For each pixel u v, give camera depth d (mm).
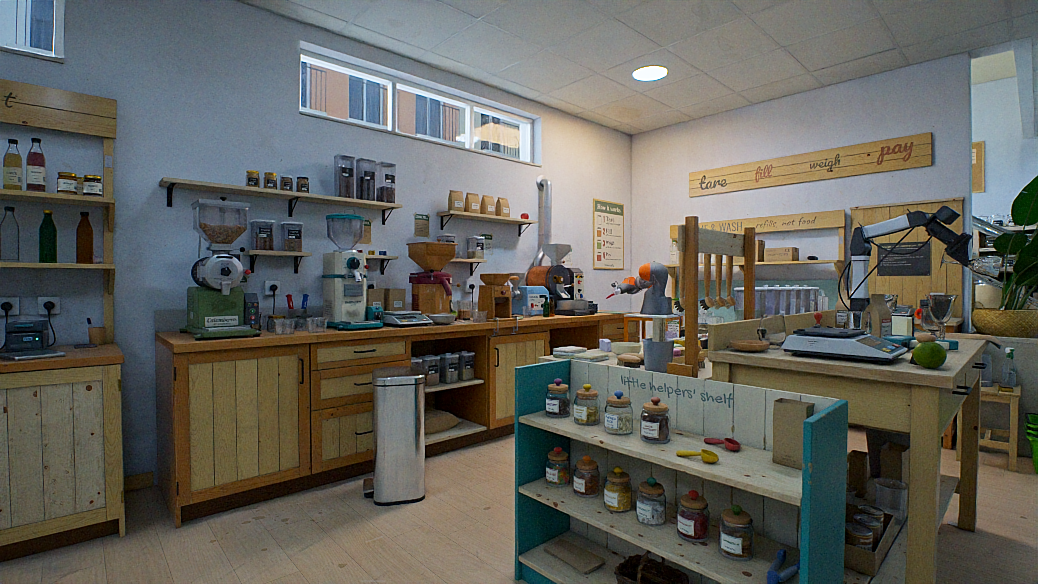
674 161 5231
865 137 3955
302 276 3180
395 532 2176
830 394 1430
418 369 2650
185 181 2578
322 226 3265
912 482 1269
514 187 4423
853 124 4016
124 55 2536
